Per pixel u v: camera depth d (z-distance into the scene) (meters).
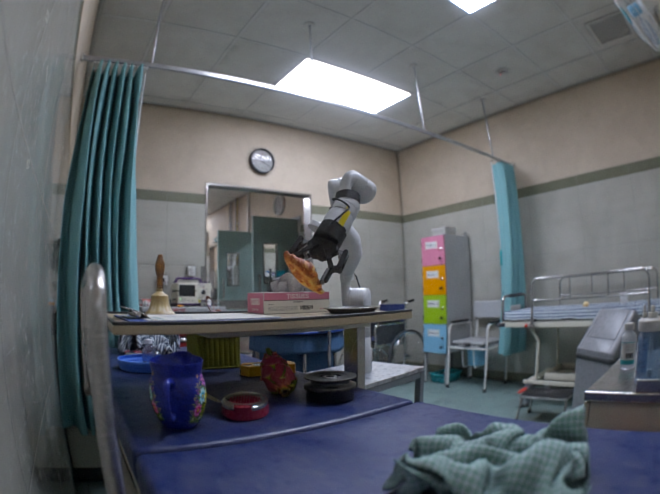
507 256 3.346
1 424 0.374
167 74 3.161
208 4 2.270
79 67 1.854
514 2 2.002
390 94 3.613
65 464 1.255
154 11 2.273
